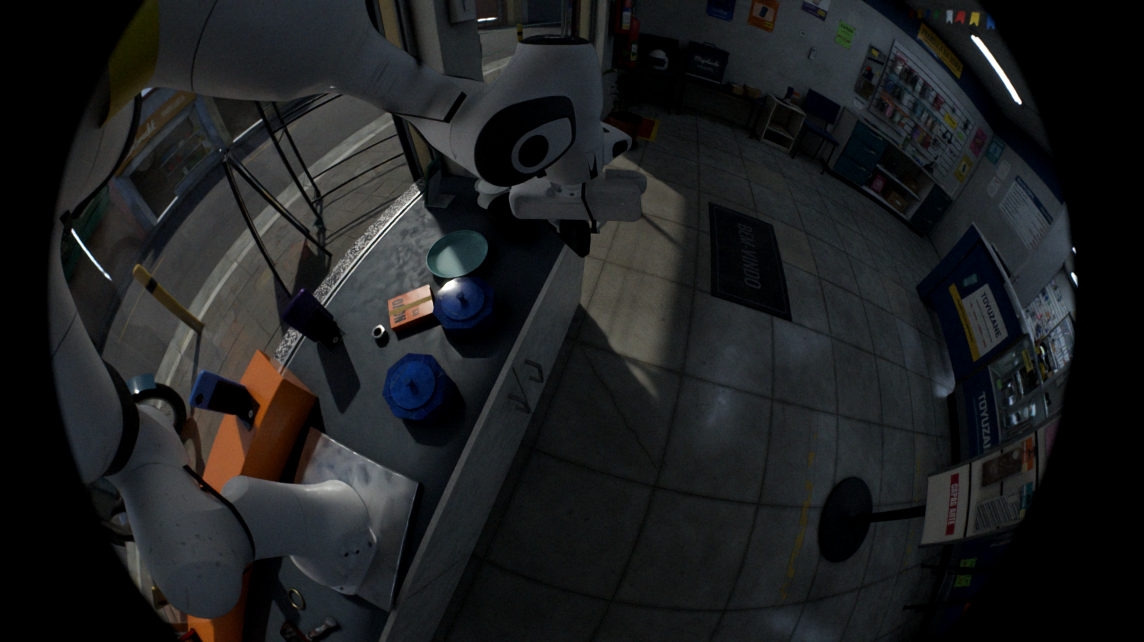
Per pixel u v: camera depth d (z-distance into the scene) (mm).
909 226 1976
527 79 204
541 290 600
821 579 467
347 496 316
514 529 748
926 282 1225
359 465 371
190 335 1017
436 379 439
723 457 869
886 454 717
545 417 977
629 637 493
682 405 994
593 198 400
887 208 2076
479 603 574
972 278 646
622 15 1449
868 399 911
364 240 737
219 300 1217
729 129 2580
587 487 836
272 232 1610
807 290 1310
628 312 1225
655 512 776
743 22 1728
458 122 220
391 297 586
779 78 2040
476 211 745
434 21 445
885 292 1321
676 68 2521
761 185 1909
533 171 254
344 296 586
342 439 404
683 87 2386
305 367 477
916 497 492
